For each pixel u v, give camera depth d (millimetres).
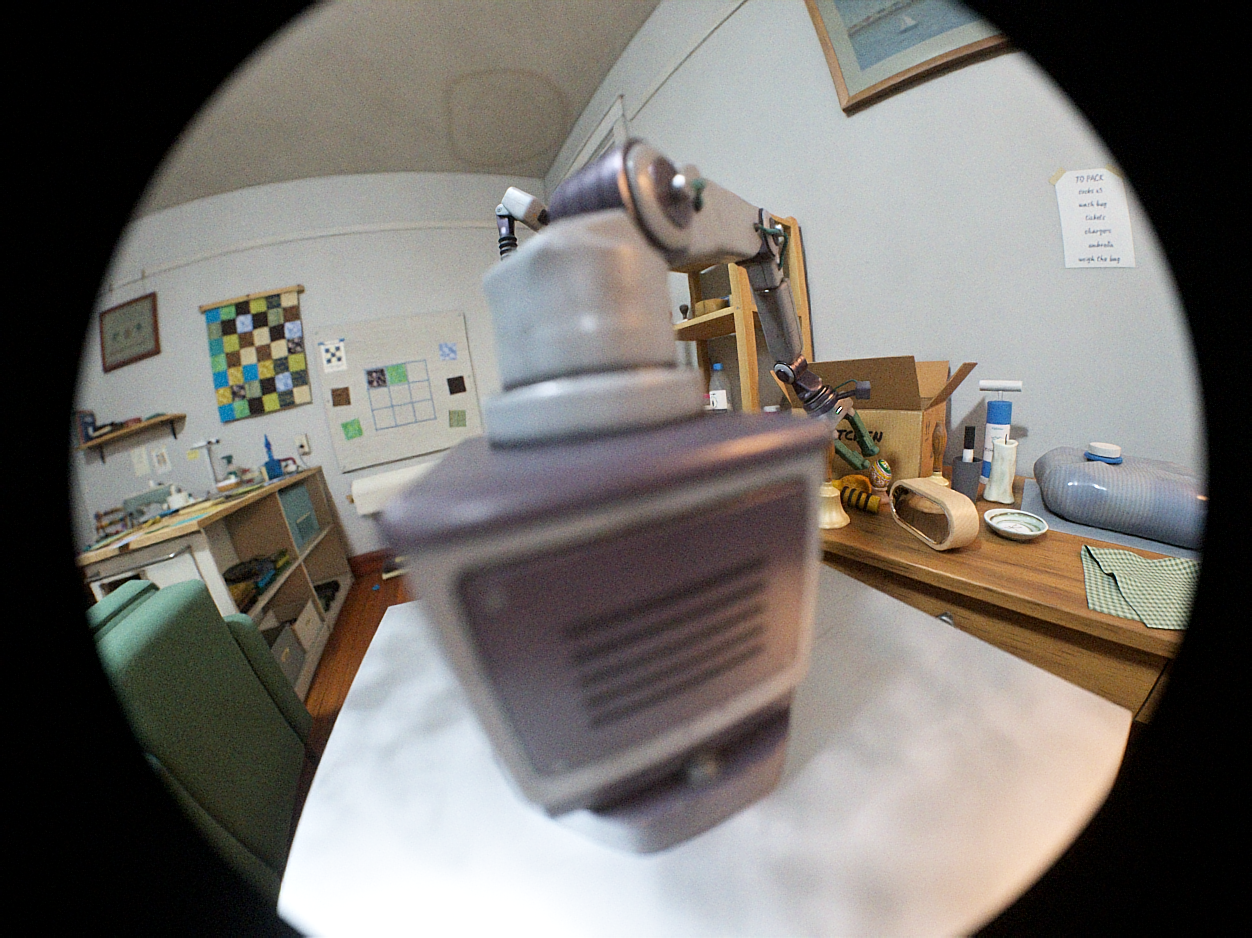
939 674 202
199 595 482
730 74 855
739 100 877
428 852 128
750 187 984
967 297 593
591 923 99
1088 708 118
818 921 85
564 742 106
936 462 490
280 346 1603
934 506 394
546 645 97
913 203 616
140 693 233
